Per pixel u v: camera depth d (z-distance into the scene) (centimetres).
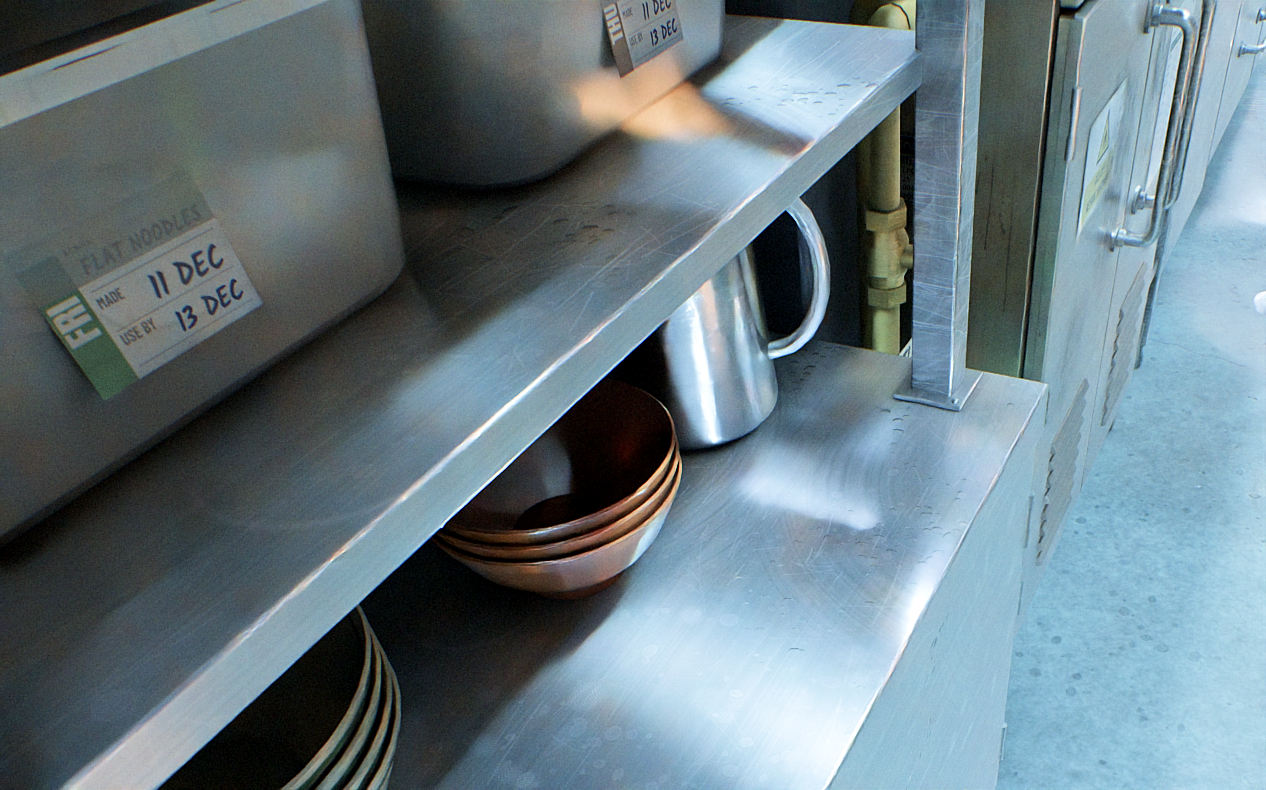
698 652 53.7
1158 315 188.4
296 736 44.7
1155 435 162.5
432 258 39.4
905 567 57.6
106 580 26.9
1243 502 150.0
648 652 53.8
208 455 30.7
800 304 76.4
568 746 49.6
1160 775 116.9
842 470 64.1
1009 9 72.7
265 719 45.2
